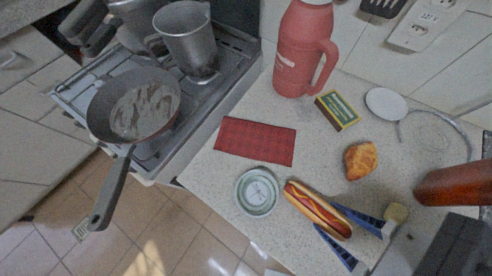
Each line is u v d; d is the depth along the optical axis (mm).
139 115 437
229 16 582
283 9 459
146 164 421
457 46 325
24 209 1010
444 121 418
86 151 1157
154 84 483
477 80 347
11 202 943
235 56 586
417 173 364
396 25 346
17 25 664
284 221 328
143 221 1103
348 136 405
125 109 446
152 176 402
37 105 844
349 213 288
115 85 448
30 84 790
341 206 307
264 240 315
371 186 354
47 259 1023
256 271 978
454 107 407
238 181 341
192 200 1154
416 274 149
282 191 353
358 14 374
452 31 314
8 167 863
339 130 401
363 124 419
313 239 314
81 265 1006
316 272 293
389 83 450
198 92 519
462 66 343
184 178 369
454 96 390
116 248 1040
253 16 528
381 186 353
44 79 821
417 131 408
